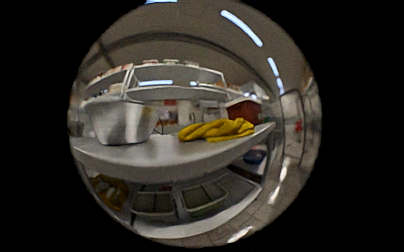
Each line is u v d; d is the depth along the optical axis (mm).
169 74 711
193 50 1093
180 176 78
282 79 1246
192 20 358
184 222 130
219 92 719
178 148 139
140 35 354
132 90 422
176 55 1179
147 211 115
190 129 224
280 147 892
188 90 634
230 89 1305
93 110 54
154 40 585
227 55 1189
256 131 183
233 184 474
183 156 94
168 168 75
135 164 60
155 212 124
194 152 108
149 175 64
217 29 525
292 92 1581
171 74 719
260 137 162
